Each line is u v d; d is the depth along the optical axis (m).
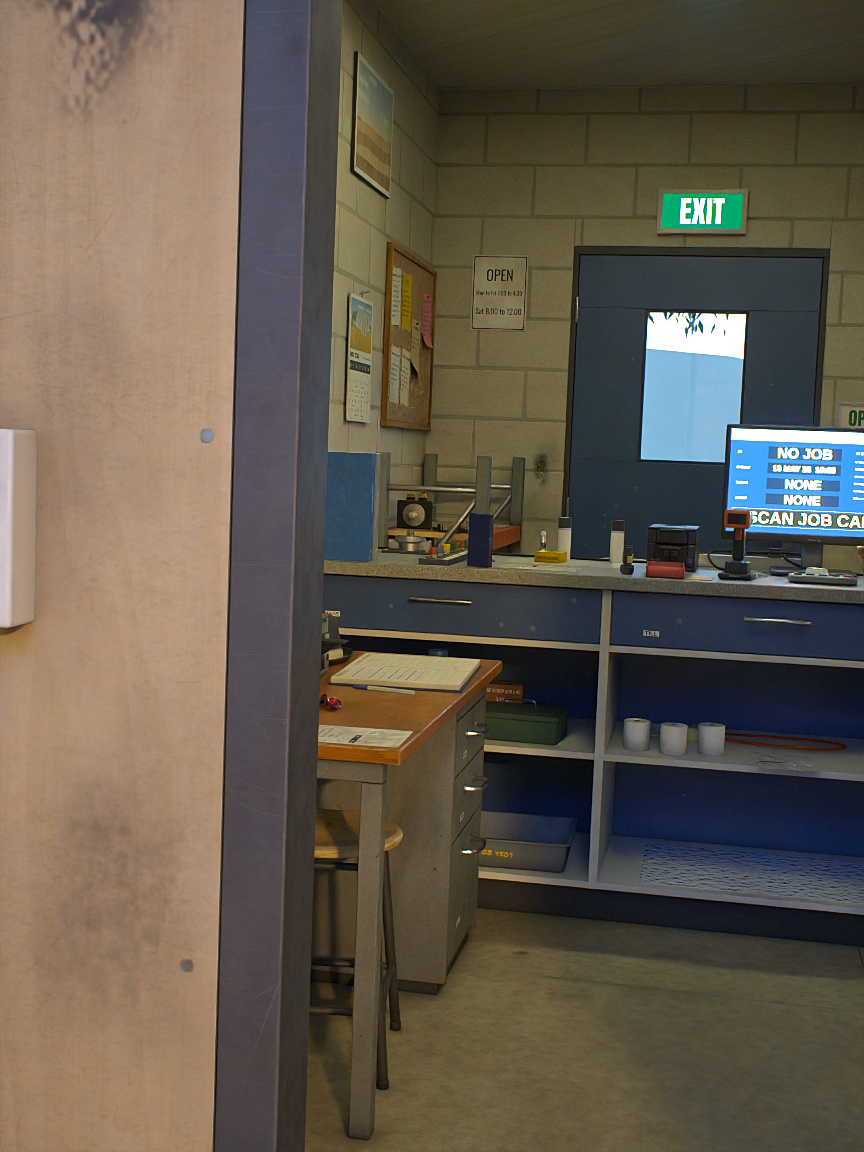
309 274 0.839
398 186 5.180
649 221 5.658
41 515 0.871
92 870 0.882
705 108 5.583
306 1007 0.924
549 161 5.716
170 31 0.831
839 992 3.490
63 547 0.869
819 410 5.588
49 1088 0.900
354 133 4.504
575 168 5.698
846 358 5.551
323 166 0.855
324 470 0.894
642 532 5.759
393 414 5.233
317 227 0.850
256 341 0.837
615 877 3.966
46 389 0.864
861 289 5.521
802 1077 2.996
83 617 0.870
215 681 0.857
